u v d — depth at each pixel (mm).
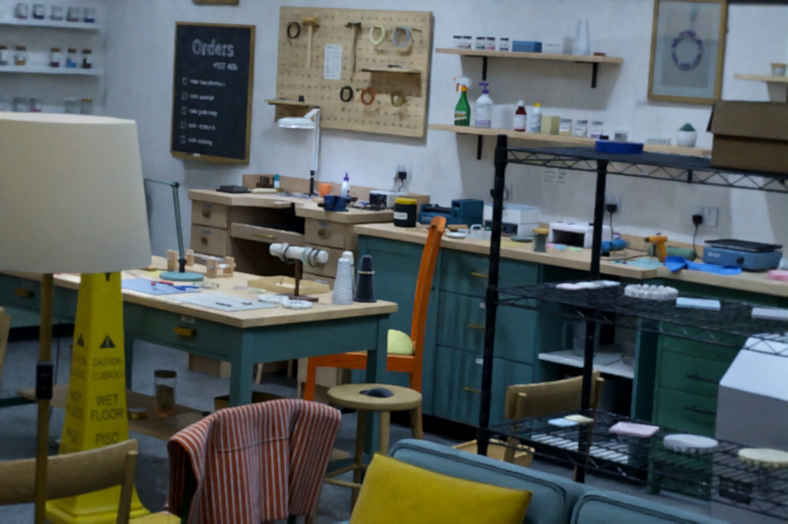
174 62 9575
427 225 7998
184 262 6604
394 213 7862
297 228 8853
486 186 8057
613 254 7227
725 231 7161
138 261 3114
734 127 3615
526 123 7871
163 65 9673
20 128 3002
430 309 7553
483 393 4022
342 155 8714
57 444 7065
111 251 3054
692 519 3287
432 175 8292
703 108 7206
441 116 8232
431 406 7577
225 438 3922
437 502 3518
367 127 8535
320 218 8037
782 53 6934
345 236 7961
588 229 7356
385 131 8450
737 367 4518
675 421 6678
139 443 7161
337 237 7980
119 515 3772
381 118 8464
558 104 7737
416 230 7672
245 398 5843
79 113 9947
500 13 7946
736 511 4482
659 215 7386
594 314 4278
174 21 9587
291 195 8643
